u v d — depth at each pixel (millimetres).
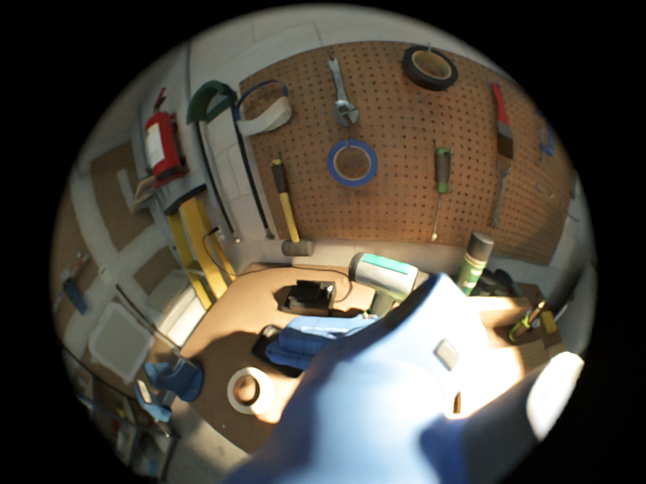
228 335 412
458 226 321
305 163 349
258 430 204
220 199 479
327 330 167
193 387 254
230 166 414
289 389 281
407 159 268
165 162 297
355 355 62
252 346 354
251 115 259
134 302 674
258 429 206
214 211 579
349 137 274
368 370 54
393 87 145
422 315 60
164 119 169
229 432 189
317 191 398
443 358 53
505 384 124
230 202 525
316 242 549
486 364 188
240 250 705
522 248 230
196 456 370
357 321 183
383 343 60
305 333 154
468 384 179
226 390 276
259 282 590
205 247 521
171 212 440
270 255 665
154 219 812
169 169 327
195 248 495
